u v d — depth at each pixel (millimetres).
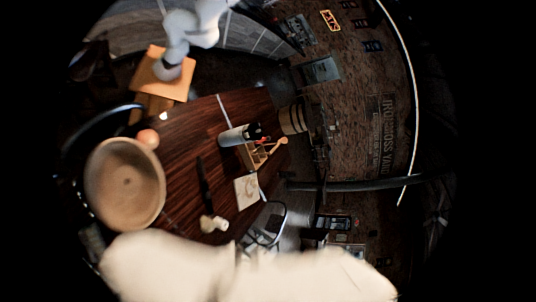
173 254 59
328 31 2935
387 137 3568
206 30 280
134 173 303
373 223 3419
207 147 589
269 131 1057
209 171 584
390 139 3489
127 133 294
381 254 1894
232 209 664
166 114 430
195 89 1437
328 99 4576
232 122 735
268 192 963
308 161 5145
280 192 2946
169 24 204
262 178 917
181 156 478
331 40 3123
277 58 3354
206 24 252
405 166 3215
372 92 3269
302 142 4666
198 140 552
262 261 96
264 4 2708
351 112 4242
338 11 2041
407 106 2322
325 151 5806
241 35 1514
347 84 3786
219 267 62
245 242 1779
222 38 1418
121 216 192
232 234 632
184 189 470
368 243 2786
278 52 2823
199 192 525
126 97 730
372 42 2090
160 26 564
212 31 301
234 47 1871
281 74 3893
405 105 2386
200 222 477
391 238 2106
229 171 684
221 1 167
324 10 2338
